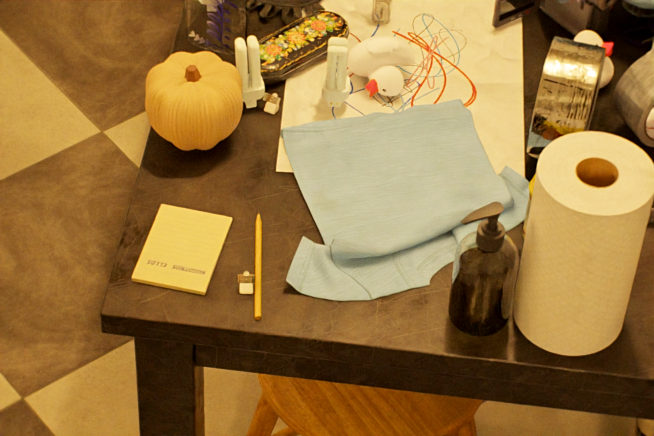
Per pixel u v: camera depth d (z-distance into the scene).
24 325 3.051
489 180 2.243
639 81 2.258
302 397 2.395
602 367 2.075
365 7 2.473
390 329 2.101
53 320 3.061
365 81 2.375
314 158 2.274
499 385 2.164
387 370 2.169
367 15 2.462
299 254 2.166
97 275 3.131
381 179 2.252
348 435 2.357
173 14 3.591
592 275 1.985
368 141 2.293
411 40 2.432
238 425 2.930
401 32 2.442
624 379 2.073
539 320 2.064
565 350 2.079
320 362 2.173
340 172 2.259
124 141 3.350
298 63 2.362
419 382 2.178
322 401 2.392
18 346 3.021
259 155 2.281
